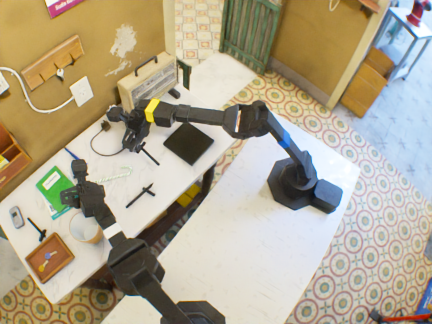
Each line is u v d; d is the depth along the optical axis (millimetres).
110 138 1140
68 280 851
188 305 787
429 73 2600
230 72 2415
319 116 2183
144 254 551
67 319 1420
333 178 1008
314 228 911
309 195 967
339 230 1698
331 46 1801
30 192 1015
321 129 2117
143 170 1068
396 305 1352
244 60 2433
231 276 841
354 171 1020
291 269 842
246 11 1988
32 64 766
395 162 1951
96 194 732
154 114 784
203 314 732
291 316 1428
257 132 715
